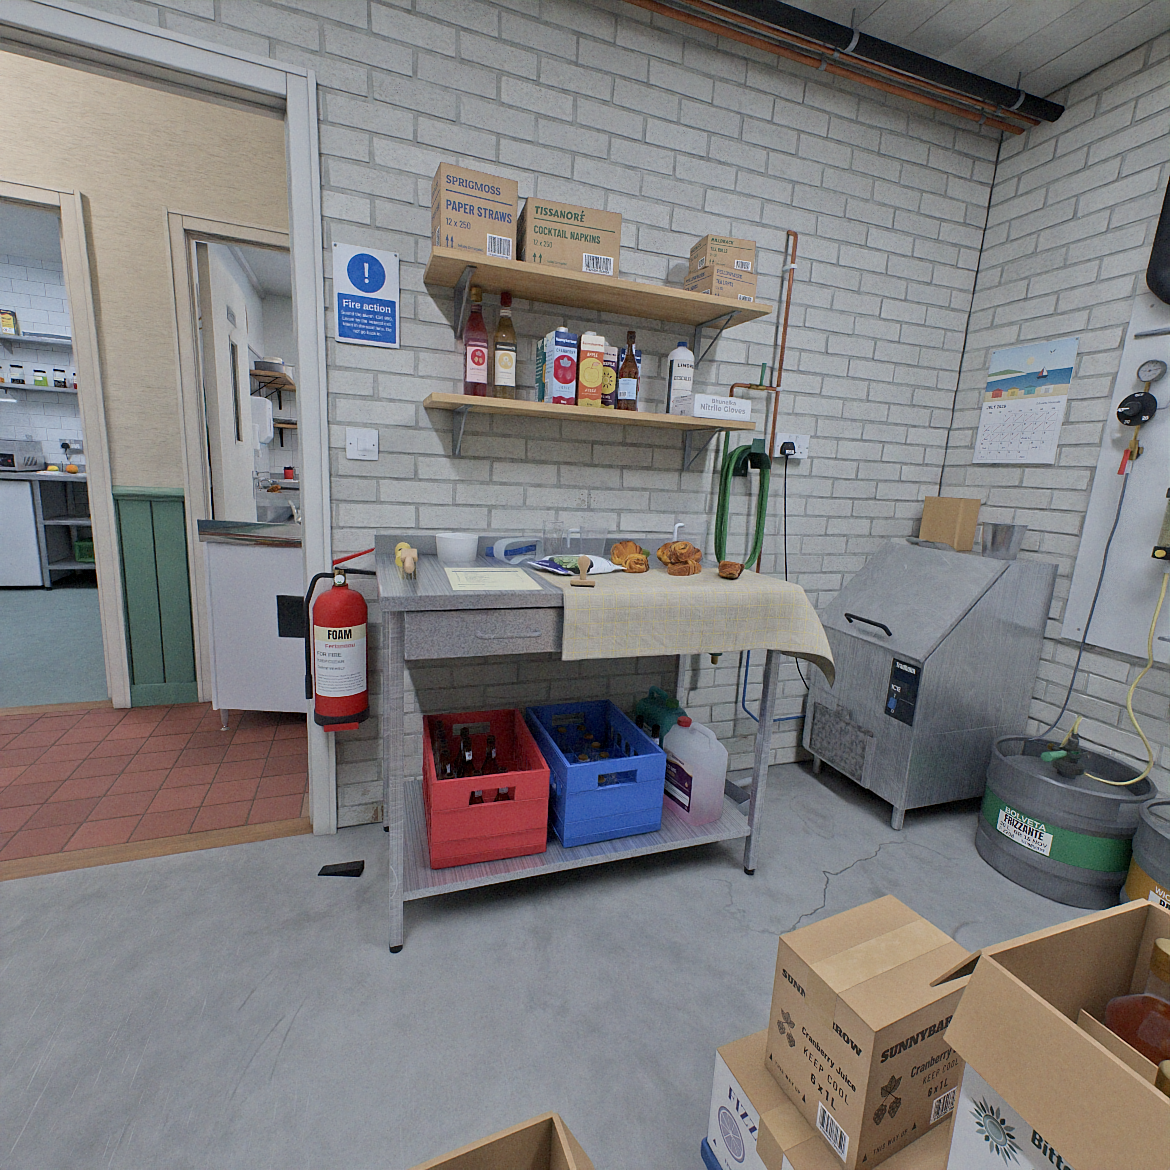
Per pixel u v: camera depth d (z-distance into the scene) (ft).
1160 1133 1.558
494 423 6.140
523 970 4.746
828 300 7.197
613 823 5.561
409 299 5.651
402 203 5.497
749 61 6.336
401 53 5.271
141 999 4.364
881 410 7.778
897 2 5.840
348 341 5.516
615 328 6.379
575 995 4.552
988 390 7.697
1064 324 6.917
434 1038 4.165
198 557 8.980
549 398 5.666
